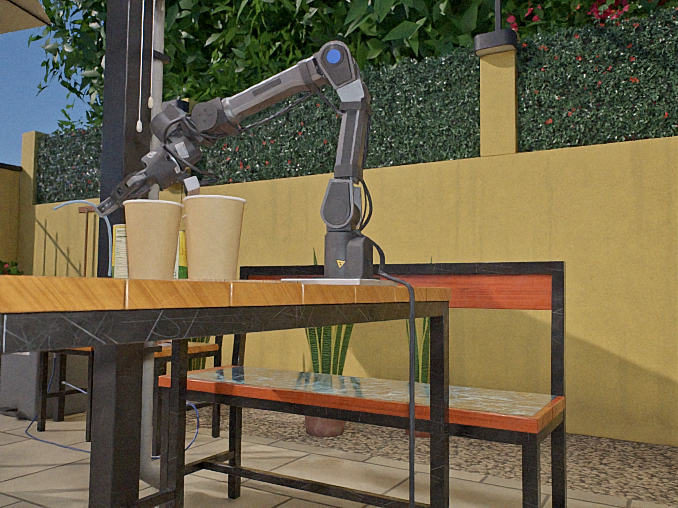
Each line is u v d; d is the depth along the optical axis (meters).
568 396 3.008
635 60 2.965
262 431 2.978
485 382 3.226
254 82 6.171
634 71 2.986
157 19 2.031
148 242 0.867
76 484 2.145
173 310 0.588
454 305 1.697
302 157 3.966
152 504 1.524
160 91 2.032
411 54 4.937
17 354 3.257
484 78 3.333
